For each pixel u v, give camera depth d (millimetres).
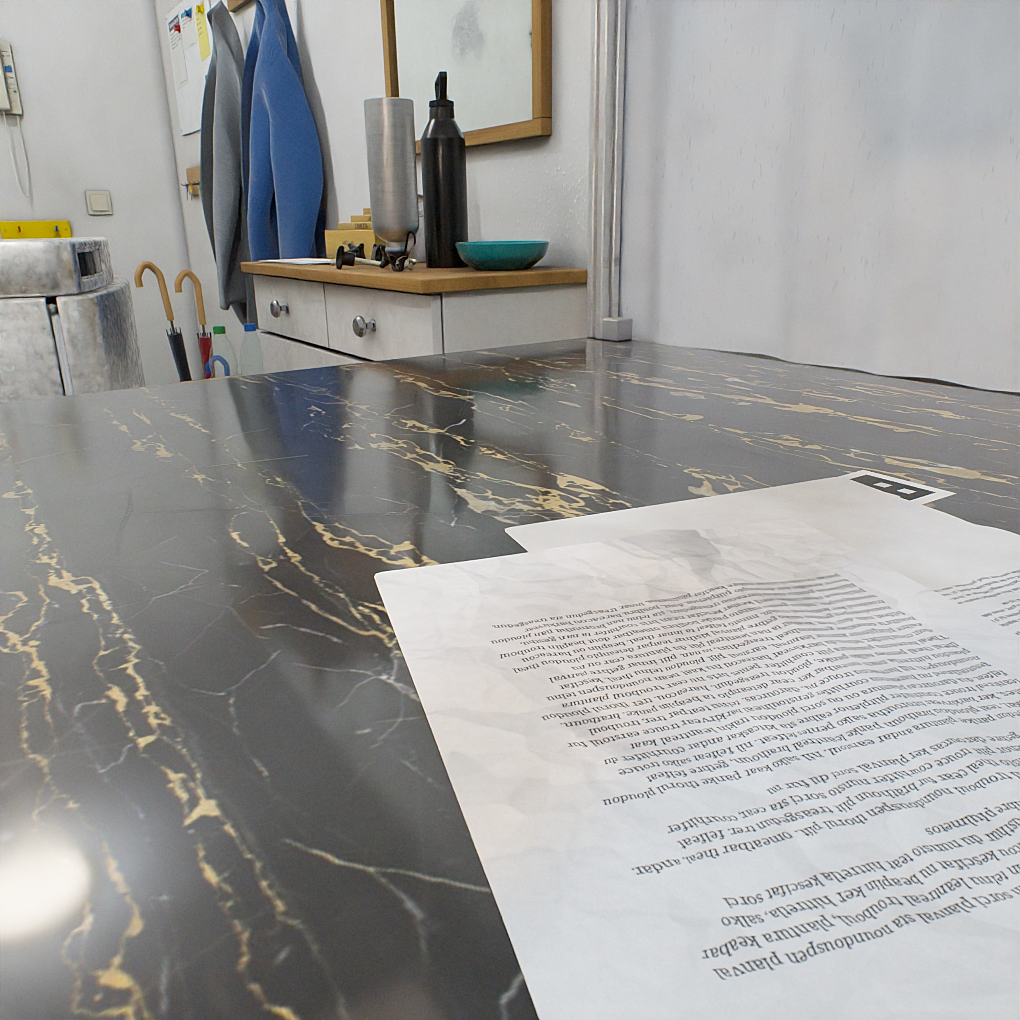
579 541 411
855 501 459
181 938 187
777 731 254
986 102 710
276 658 307
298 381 849
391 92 1714
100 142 3051
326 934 188
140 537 430
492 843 213
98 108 3022
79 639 324
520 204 1460
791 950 180
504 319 1253
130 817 226
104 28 2971
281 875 205
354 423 666
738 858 205
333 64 1950
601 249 1066
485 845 212
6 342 1485
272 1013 169
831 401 710
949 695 271
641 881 199
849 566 373
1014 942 178
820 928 186
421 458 563
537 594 353
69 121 2984
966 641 306
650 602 342
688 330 1014
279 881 203
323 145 2079
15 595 365
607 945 182
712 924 187
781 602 336
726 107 918
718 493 480
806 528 419
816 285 863
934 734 247
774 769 237
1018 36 677
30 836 220
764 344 953
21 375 1508
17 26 2837
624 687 282
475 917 191
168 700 281
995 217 715
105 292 1608
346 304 1422
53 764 249
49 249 1480
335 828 220
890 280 795
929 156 751
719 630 317
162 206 3215
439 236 1386
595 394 757
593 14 999
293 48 2048
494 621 330
